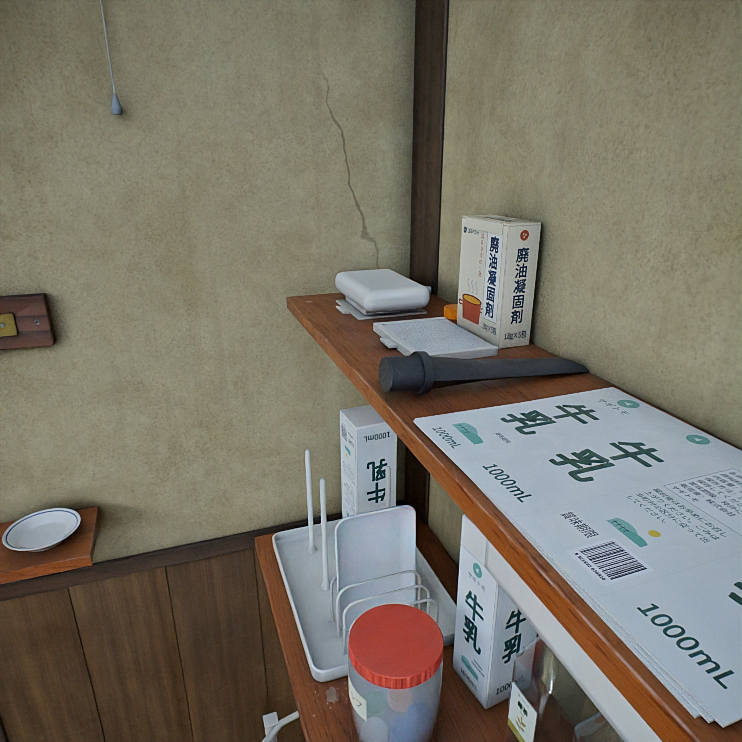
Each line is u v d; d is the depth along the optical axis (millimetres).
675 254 481
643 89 491
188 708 1175
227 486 1030
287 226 909
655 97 480
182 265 876
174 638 1103
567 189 598
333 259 953
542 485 387
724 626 272
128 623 1058
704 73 436
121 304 865
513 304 655
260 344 961
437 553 1006
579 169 577
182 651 1120
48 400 877
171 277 876
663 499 371
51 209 793
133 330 884
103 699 1096
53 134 764
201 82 801
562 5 571
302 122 864
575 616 287
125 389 911
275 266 924
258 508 1068
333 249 947
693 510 360
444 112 826
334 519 1126
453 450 433
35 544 850
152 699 1135
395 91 894
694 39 440
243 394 981
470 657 733
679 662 252
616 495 376
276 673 1222
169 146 815
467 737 688
